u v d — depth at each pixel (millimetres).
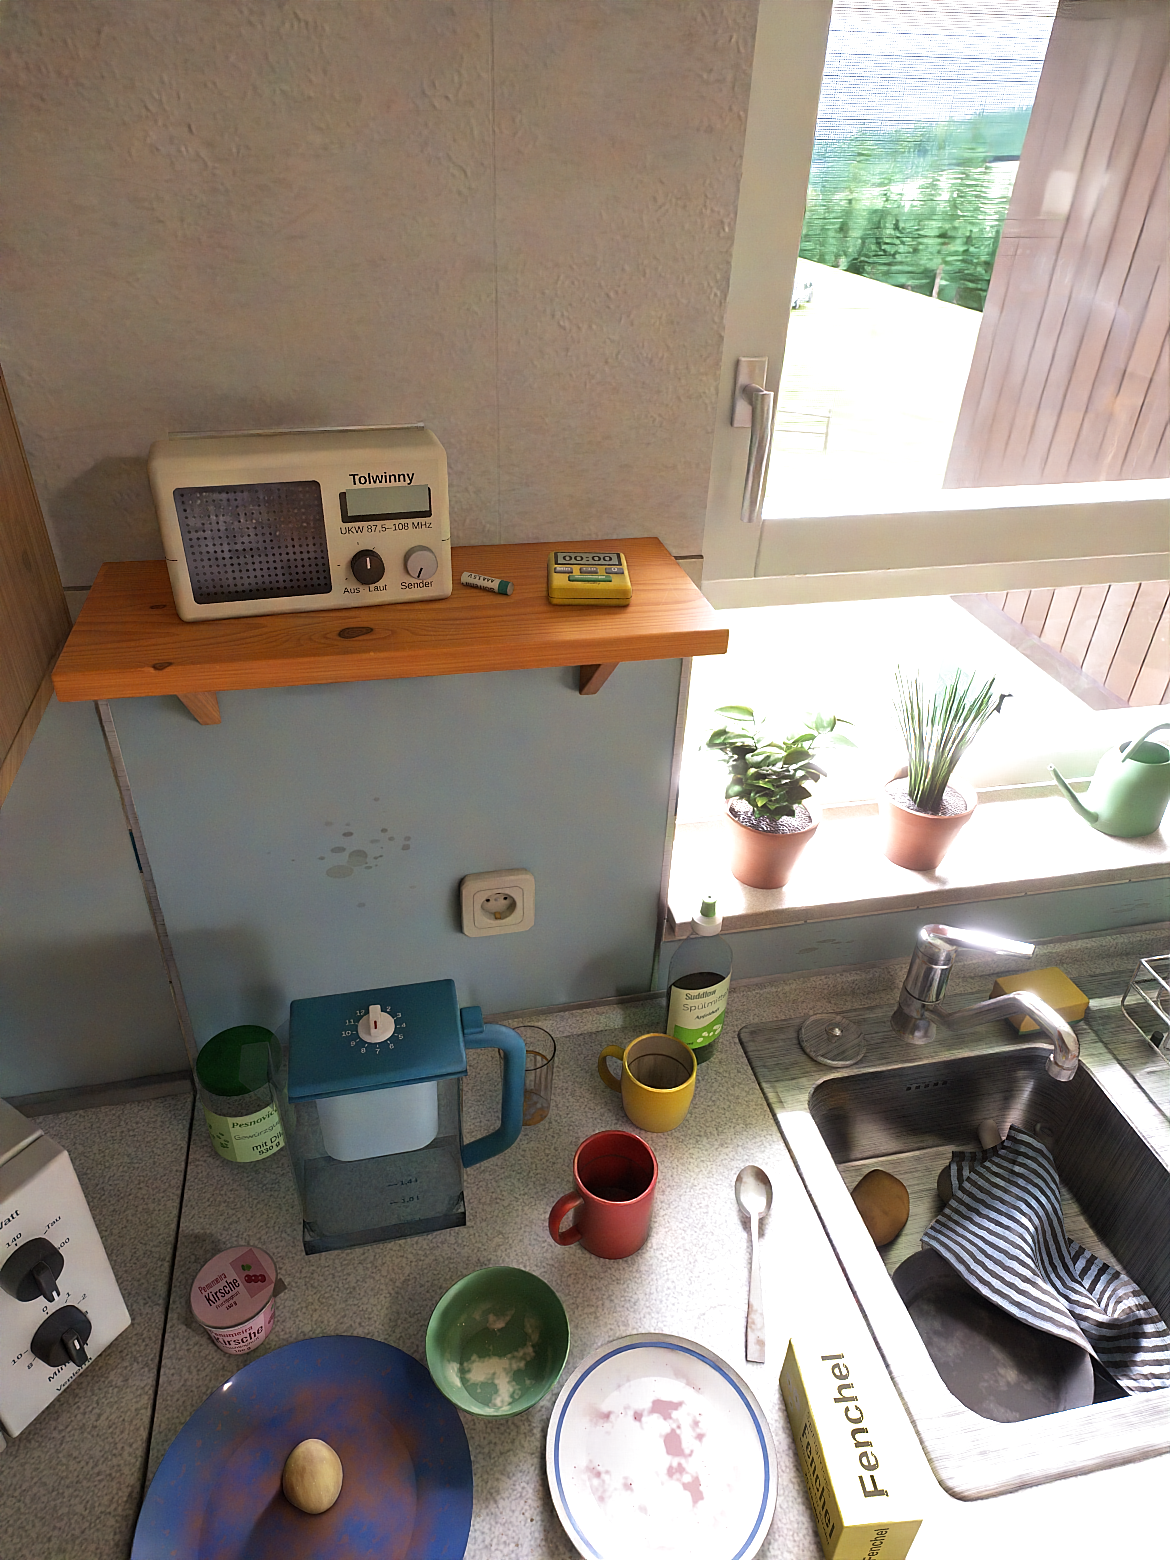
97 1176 1045
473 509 864
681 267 796
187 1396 874
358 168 715
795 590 1148
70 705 874
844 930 1243
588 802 1050
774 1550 795
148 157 687
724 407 994
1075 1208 1223
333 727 938
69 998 1045
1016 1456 854
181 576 703
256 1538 786
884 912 1246
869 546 1114
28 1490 816
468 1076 1164
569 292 788
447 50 690
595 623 750
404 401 805
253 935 1050
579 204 756
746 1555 779
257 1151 1031
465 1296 917
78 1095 1102
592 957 1175
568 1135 1102
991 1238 1127
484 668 722
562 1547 792
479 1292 924
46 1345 803
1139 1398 897
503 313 785
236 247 725
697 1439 850
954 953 1155
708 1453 842
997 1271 1100
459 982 1150
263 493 690
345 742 949
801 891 1190
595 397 835
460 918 1098
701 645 751
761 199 900
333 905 1051
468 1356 902
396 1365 881
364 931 1079
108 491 794
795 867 1186
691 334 825
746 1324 933
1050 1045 1231
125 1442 844
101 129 674
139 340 743
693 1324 936
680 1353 901
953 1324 1095
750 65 733
